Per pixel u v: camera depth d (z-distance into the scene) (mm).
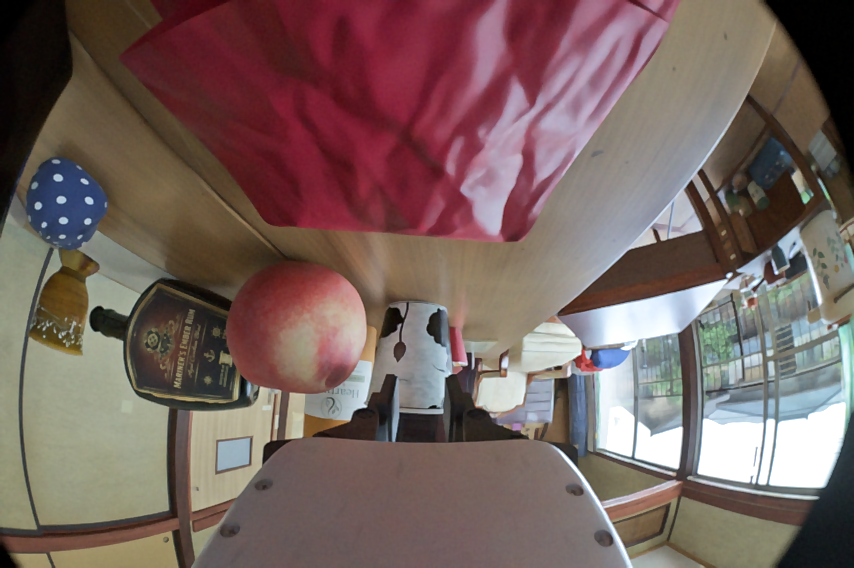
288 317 114
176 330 181
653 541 782
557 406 3723
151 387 158
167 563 520
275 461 64
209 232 128
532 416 3413
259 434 1586
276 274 125
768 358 467
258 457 1527
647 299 479
